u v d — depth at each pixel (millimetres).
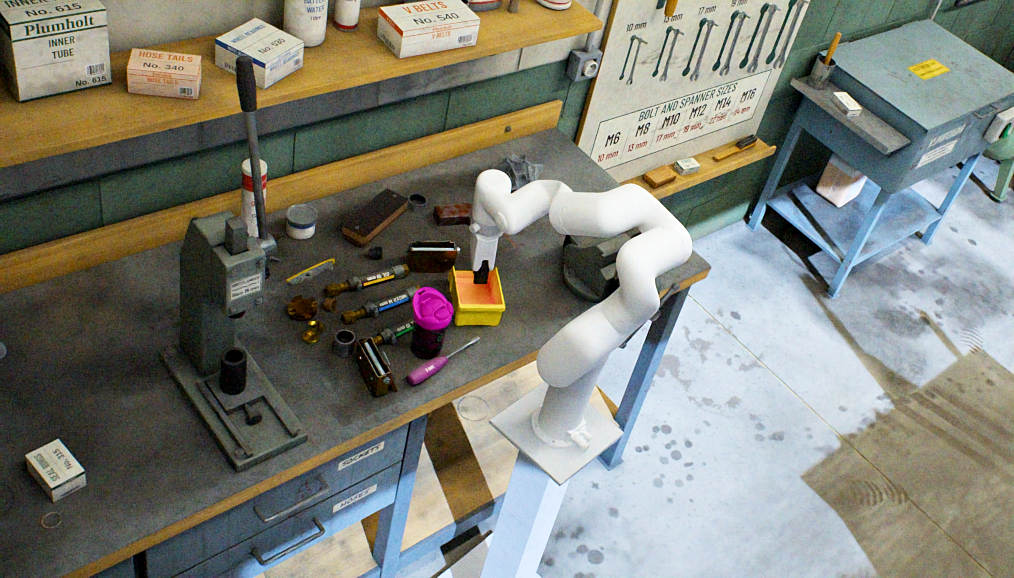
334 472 2162
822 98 3856
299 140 2469
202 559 2029
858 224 4440
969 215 5056
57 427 1948
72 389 2017
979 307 4509
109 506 1857
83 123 1819
